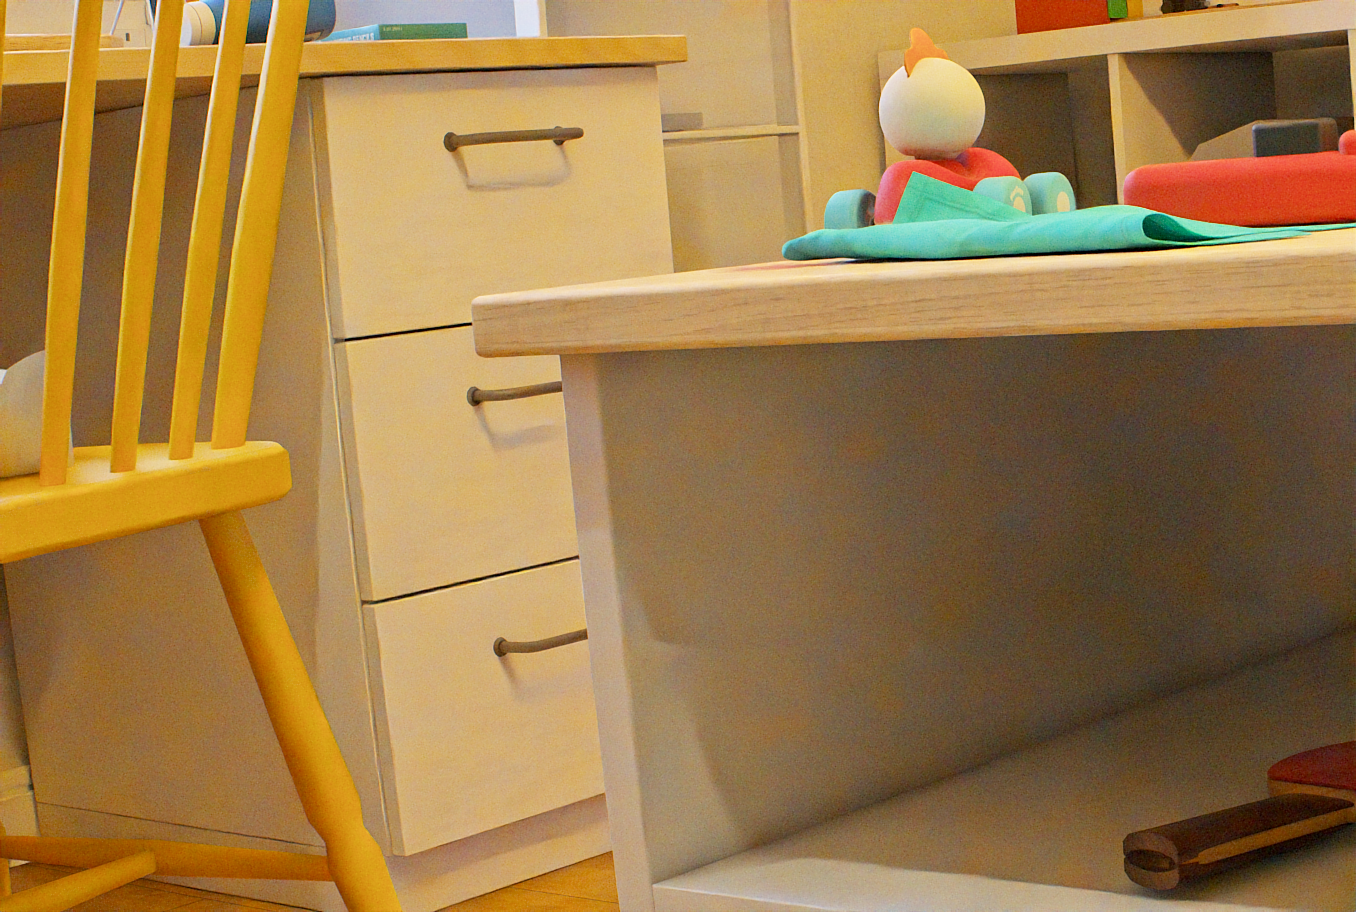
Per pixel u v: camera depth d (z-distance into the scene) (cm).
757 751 113.1
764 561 113.5
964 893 103.2
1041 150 380.3
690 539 109.6
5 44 189.2
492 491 223.9
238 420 160.1
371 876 165.8
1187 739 128.6
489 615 223.6
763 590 113.5
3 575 245.6
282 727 163.2
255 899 228.0
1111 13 359.6
